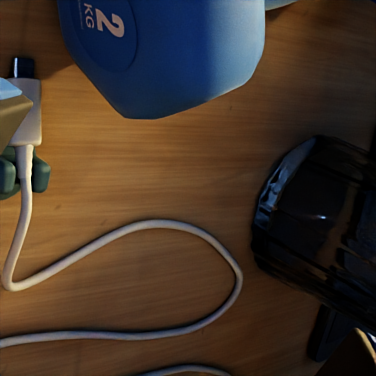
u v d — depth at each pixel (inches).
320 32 13.53
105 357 12.74
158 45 7.70
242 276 14.50
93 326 12.21
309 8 13.03
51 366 11.86
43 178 9.41
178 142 11.96
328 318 17.55
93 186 11.03
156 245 12.55
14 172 9.07
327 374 3.33
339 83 14.61
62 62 9.77
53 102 9.92
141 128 11.27
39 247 10.73
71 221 10.98
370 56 15.08
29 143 9.21
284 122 13.78
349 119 15.39
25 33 9.17
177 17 7.44
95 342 12.40
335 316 17.76
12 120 3.00
